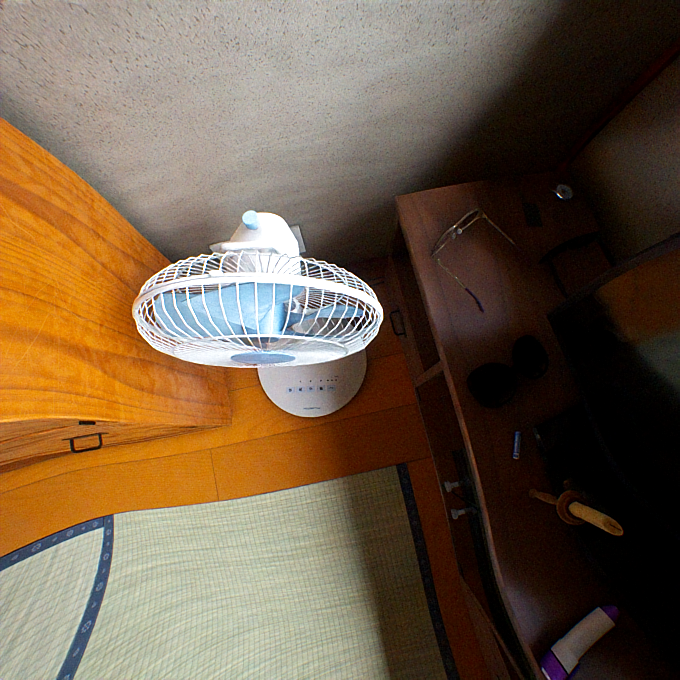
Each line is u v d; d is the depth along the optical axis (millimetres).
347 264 1083
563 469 519
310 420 1015
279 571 913
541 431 537
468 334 597
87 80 418
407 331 875
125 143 487
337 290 376
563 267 619
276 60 425
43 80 423
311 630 867
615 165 659
